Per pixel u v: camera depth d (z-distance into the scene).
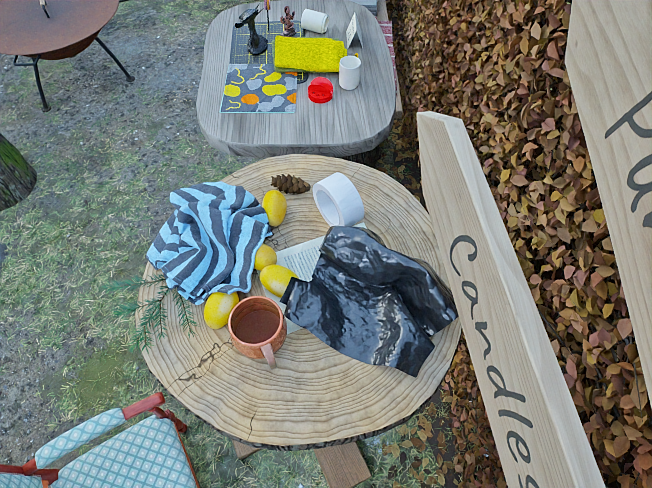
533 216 1.073
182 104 2.646
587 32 0.371
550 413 0.304
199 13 3.163
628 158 0.295
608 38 0.336
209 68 1.255
